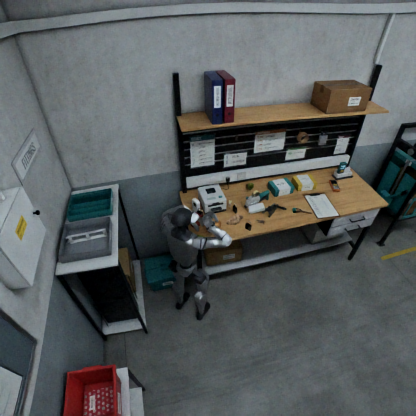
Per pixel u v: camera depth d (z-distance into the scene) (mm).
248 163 2454
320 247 2797
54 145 1964
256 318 2471
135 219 2657
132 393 1864
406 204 2595
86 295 2136
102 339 2293
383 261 2865
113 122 1974
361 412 1817
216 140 2226
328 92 1900
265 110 2043
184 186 2447
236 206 2233
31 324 1199
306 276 2792
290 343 2264
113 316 2323
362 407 1840
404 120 2571
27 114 1534
